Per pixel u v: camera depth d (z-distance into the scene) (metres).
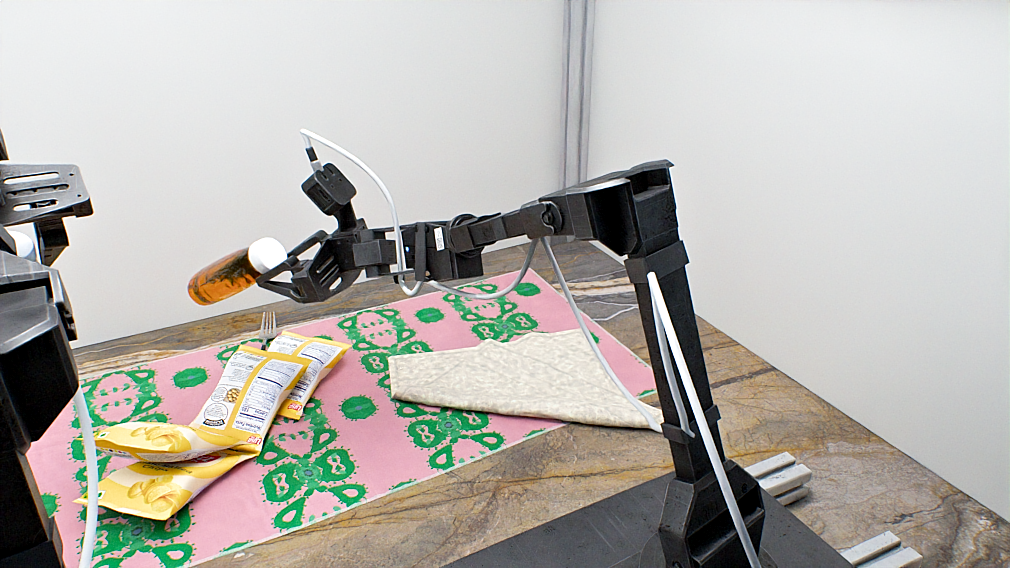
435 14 1.307
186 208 1.257
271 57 1.219
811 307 1.115
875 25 0.933
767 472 0.955
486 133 1.446
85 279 1.237
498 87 1.417
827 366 1.117
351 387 1.171
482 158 1.464
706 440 0.537
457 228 0.797
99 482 0.952
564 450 1.045
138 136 1.183
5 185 0.726
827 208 1.049
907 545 0.911
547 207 0.635
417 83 1.343
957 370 0.947
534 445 1.054
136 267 1.263
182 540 0.924
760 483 0.934
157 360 1.242
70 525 0.951
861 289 1.034
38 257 1.195
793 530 0.865
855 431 1.080
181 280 1.303
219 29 1.171
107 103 1.148
